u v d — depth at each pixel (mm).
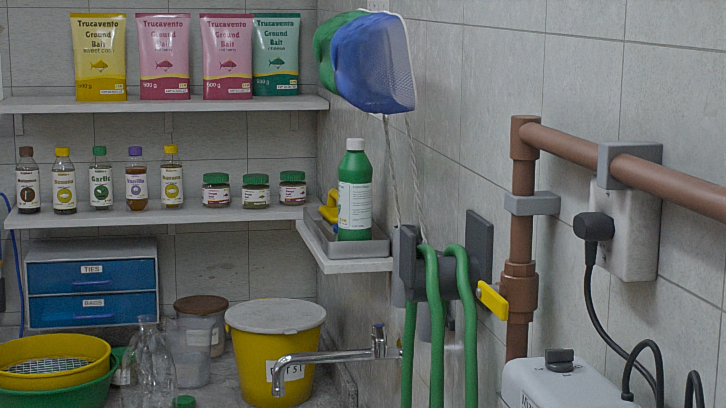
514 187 1126
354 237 1924
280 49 2679
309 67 2773
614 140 987
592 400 879
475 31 1401
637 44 934
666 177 795
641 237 898
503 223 1311
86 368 2257
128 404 2399
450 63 1523
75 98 2596
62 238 2730
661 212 899
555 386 909
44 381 2214
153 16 2547
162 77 2554
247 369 2370
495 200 1340
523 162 1115
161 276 2803
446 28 1539
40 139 2669
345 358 1857
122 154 2719
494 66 1328
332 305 2634
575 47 1071
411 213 1785
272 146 2794
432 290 1347
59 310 2615
